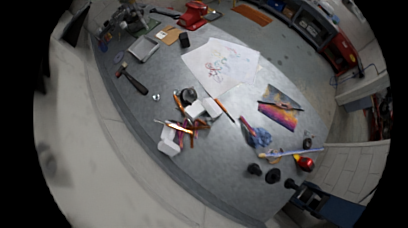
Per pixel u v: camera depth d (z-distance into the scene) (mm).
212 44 549
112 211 84
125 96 508
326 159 994
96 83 349
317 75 1517
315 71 1530
